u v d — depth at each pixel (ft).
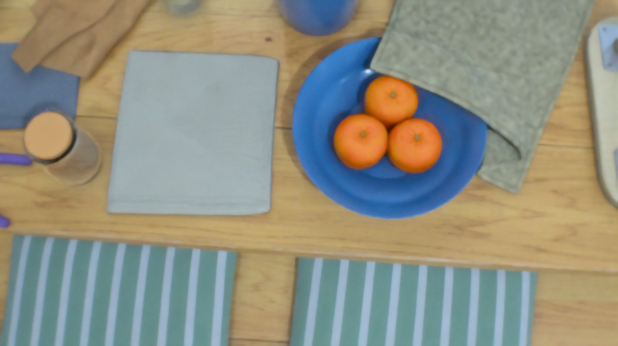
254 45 2.715
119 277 3.287
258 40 2.722
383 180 2.504
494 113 2.431
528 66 2.626
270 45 2.713
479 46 2.626
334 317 3.200
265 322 3.351
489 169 2.513
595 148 2.529
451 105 2.542
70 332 3.210
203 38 2.733
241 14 2.760
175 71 2.675
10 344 3.220
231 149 2.570
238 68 2.671
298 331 3.222
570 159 2.530
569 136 2.558
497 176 2.506
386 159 2.534
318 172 2.433
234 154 2.563
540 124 2.561
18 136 2.633
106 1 2.748
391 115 2.441
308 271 3.299
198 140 2.587
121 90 2.676
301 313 3.245
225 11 2.767
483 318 3.170
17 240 3.410
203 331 3.212
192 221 2.507
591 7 2.707
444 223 2.474
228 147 2.573
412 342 3.142
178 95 2.645
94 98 2.670
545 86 2.607
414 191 2.459
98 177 2.570
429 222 2.477
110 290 3.265
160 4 2.788
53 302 3.258
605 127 2.502
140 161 2.565
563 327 3.292
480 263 2.428
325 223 2.488
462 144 2.483
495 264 2.426
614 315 3.299
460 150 2.479
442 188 2.417
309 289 3.266
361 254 2.451
